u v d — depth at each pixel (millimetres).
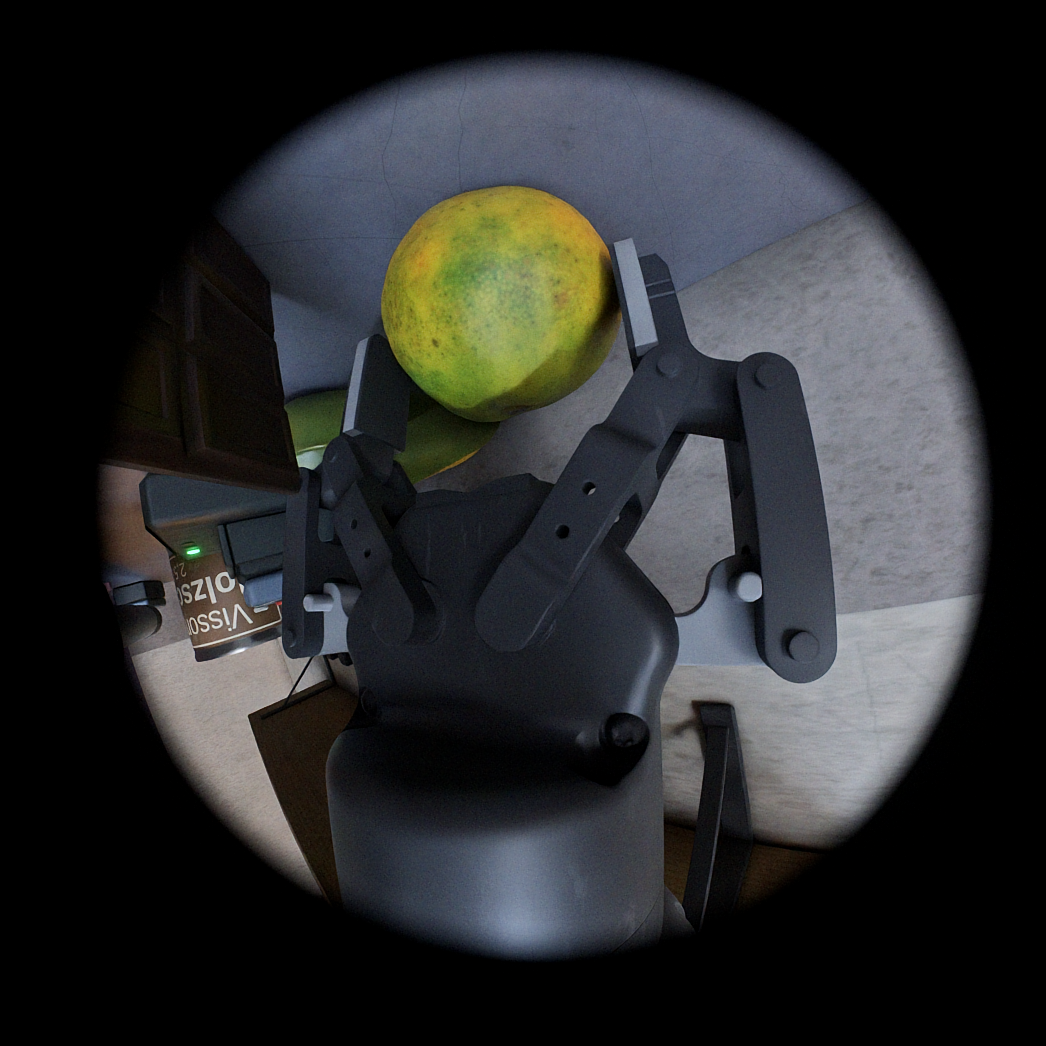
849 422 146
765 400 58
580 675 61
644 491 73
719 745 199
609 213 112
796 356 155
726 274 167
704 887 146
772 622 51
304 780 426
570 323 85
